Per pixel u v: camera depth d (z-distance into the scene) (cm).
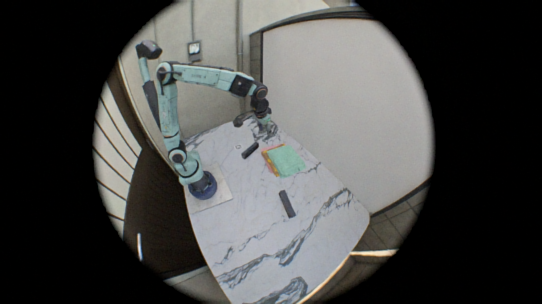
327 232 36.0
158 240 23.7
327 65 38.9
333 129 53.1
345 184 54.1
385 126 25.9
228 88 21.9
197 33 66.0
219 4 46.3
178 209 63.2
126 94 25.0
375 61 18.2
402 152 20.0
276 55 63.9
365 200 40.7
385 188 28.7
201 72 18.6
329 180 58.9
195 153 47.9
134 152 33.9
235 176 62.1
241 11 61.5
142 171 37.6
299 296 12.4
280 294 14.4
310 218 43.2
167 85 18.2
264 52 72.3
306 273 21.6
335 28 22.3
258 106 30.1
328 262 23.6
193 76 18.8
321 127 60.3
